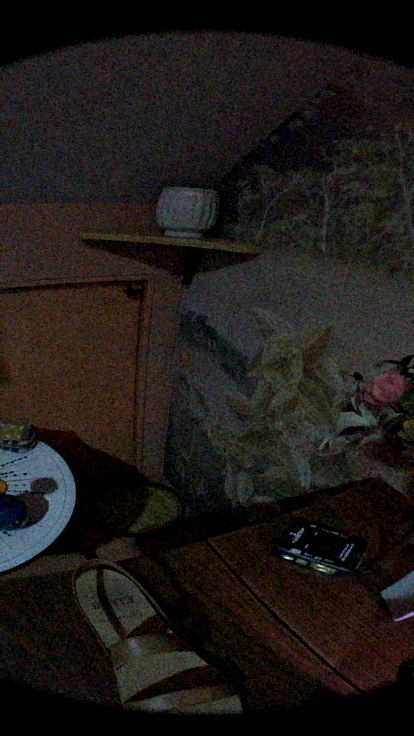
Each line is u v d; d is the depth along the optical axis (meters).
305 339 0.683
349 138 0.459
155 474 1.454
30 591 0.293
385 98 0.359
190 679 0.202
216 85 0.427
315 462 0.712
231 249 0.726
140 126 0.529
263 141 0.624
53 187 0.681
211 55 0.337
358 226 0.519
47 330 0.967
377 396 0.354
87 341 1.039
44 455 0.872
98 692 0.178
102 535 1.127
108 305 1.004
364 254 0.527
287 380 0.747
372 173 0.457
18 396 1.038
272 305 0.741
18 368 0.990
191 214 0.726
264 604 0.314
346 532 0.420
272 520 0.439
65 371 1.063
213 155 0.670
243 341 0.849
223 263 0.853
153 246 0.925
